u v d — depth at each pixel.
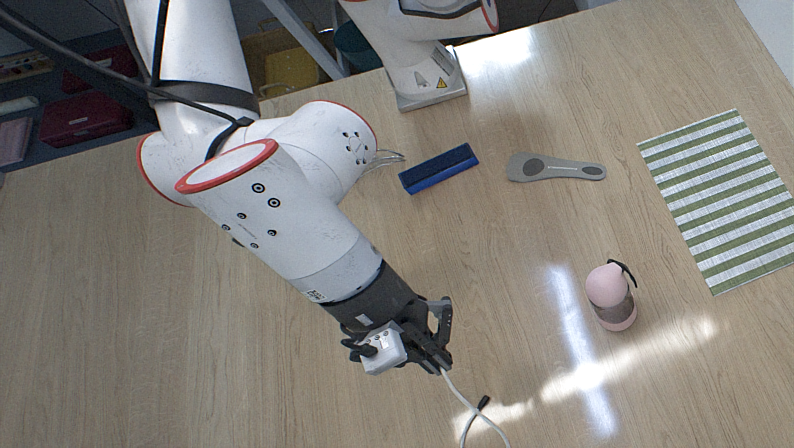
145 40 0.416
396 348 0.448
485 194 0.878
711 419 0.711
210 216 0.364
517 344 0.761
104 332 0.775
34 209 0.873
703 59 1.013
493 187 0.884
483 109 0.962
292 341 0.766
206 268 0.821
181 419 0.718
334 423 0.713
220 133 0.426
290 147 0.407
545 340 0.763
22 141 1.642
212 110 0.425
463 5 0.787
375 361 0.442
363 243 0.448
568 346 0.758
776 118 0.945
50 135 1.606
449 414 0.717
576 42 1.037
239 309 0.789
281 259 0.396
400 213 0.863
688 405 0.719
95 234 0.851
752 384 0.731
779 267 0.809
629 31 1.049
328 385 0.737
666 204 0.865
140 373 0.747
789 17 0.897
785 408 0.716
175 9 0.419
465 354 0.755
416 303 0.510
